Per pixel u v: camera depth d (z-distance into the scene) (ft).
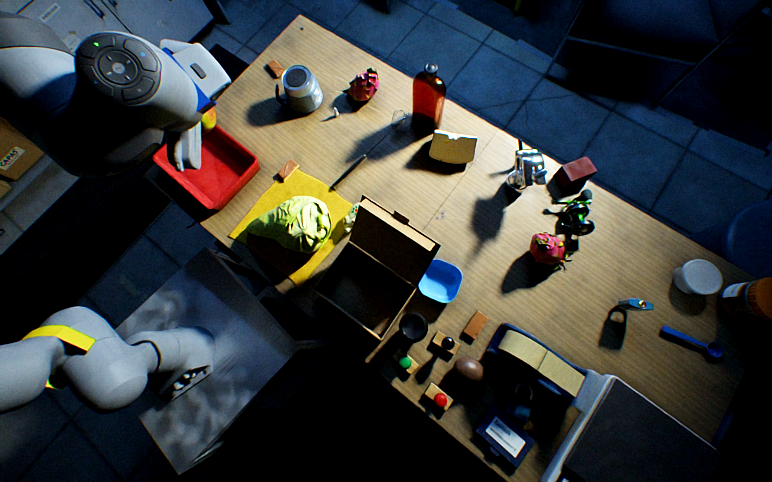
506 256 2.881
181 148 1.750
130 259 6.318
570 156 6.260
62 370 2.105
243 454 5.279
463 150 2.988
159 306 3.476
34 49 1.121
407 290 2.851
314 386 5.477
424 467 5.057
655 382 2.541
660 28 5.231
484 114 6.629
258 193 3.212
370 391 5.398
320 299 2.892
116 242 6.422
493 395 2.595
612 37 5.553
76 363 2.098
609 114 6.440
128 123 1.198
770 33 6.168
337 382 5.469
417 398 2.627
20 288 6.303
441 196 3.072
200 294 3.480
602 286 2.758
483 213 3.000
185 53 1.524
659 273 2.754
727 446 4.852
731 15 4.807
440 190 3.089
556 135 6.396
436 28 7.291
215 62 1.585
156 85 1.143
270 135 3.379
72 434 5.540
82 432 5.537
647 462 2.264
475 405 2.585
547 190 3.016
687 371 2.546
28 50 1.109
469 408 2.582
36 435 5.574
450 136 2.937
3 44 1.071
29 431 5.600
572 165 2.891
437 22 7.333
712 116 6.274
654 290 2.721
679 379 2.536
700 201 5.858
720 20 4.973
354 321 2.823
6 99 1.105
